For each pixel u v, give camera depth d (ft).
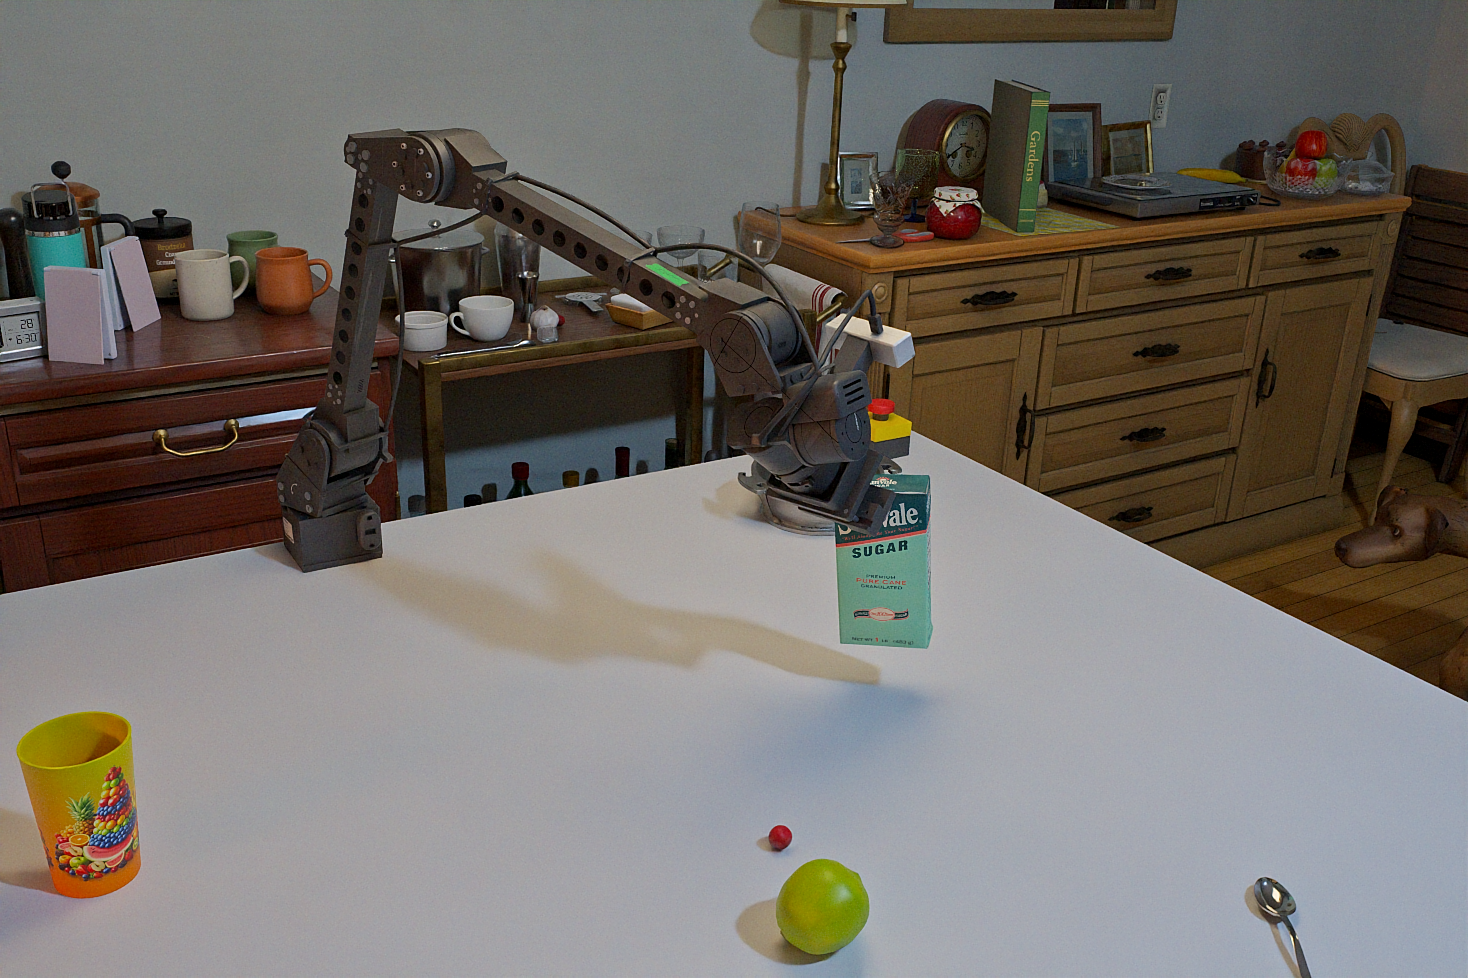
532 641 4.827
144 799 3.889
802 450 3.843
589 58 8.813
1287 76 12.458
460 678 4.573
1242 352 10.895
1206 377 10.838
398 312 8.102
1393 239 11.454
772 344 3.851
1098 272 9.703
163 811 3.840
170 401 6.450
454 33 8.297
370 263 4.755
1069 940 3.473
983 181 10.263
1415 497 8.793
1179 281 10.204
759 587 5.289
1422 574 11.581
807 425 3.811
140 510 6.549
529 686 4.541
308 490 5.185
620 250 4.092
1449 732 4.472
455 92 8.424
